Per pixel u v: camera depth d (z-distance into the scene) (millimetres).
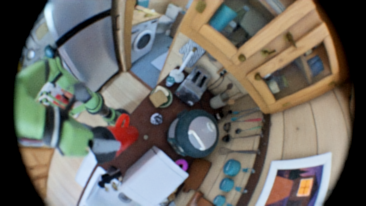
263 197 161
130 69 1632
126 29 836
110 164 459
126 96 1480
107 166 444
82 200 202
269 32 167
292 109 286
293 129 239
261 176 252
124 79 1539
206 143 486
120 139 230
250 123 524
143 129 631
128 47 1149
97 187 424
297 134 208
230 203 260
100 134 178
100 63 894
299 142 182
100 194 414
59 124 58
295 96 235
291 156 187
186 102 802
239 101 787
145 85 1666
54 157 470
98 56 785
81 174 718
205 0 196
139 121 635
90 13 296
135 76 1635
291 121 267
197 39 350
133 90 1558
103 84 1222
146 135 576
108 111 696
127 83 1544
